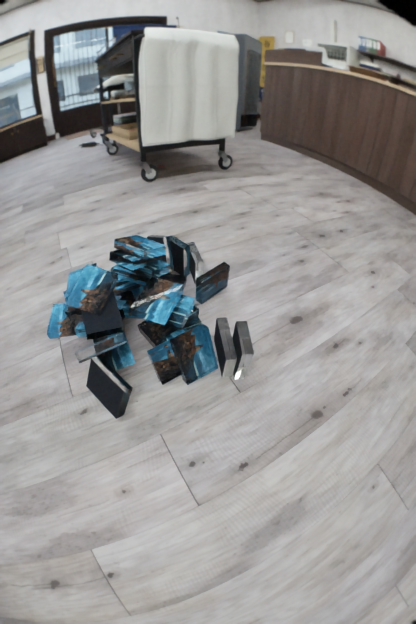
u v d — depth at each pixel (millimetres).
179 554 306
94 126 3216
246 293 683
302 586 246
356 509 329
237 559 298
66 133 3073
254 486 382
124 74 1253
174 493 377
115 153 1738
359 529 301
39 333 595
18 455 397
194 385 512
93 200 1113
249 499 368
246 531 331
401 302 672
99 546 306
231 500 368
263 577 270
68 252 824
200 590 260
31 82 2116
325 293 688
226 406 482
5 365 530
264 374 526
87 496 364
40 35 1430
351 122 1285
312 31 1814
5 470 372
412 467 357
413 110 782
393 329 601
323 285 710
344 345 570
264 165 1501
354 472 378
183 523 343
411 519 280
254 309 646
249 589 257
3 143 2235
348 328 604
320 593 227
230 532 331
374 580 211
